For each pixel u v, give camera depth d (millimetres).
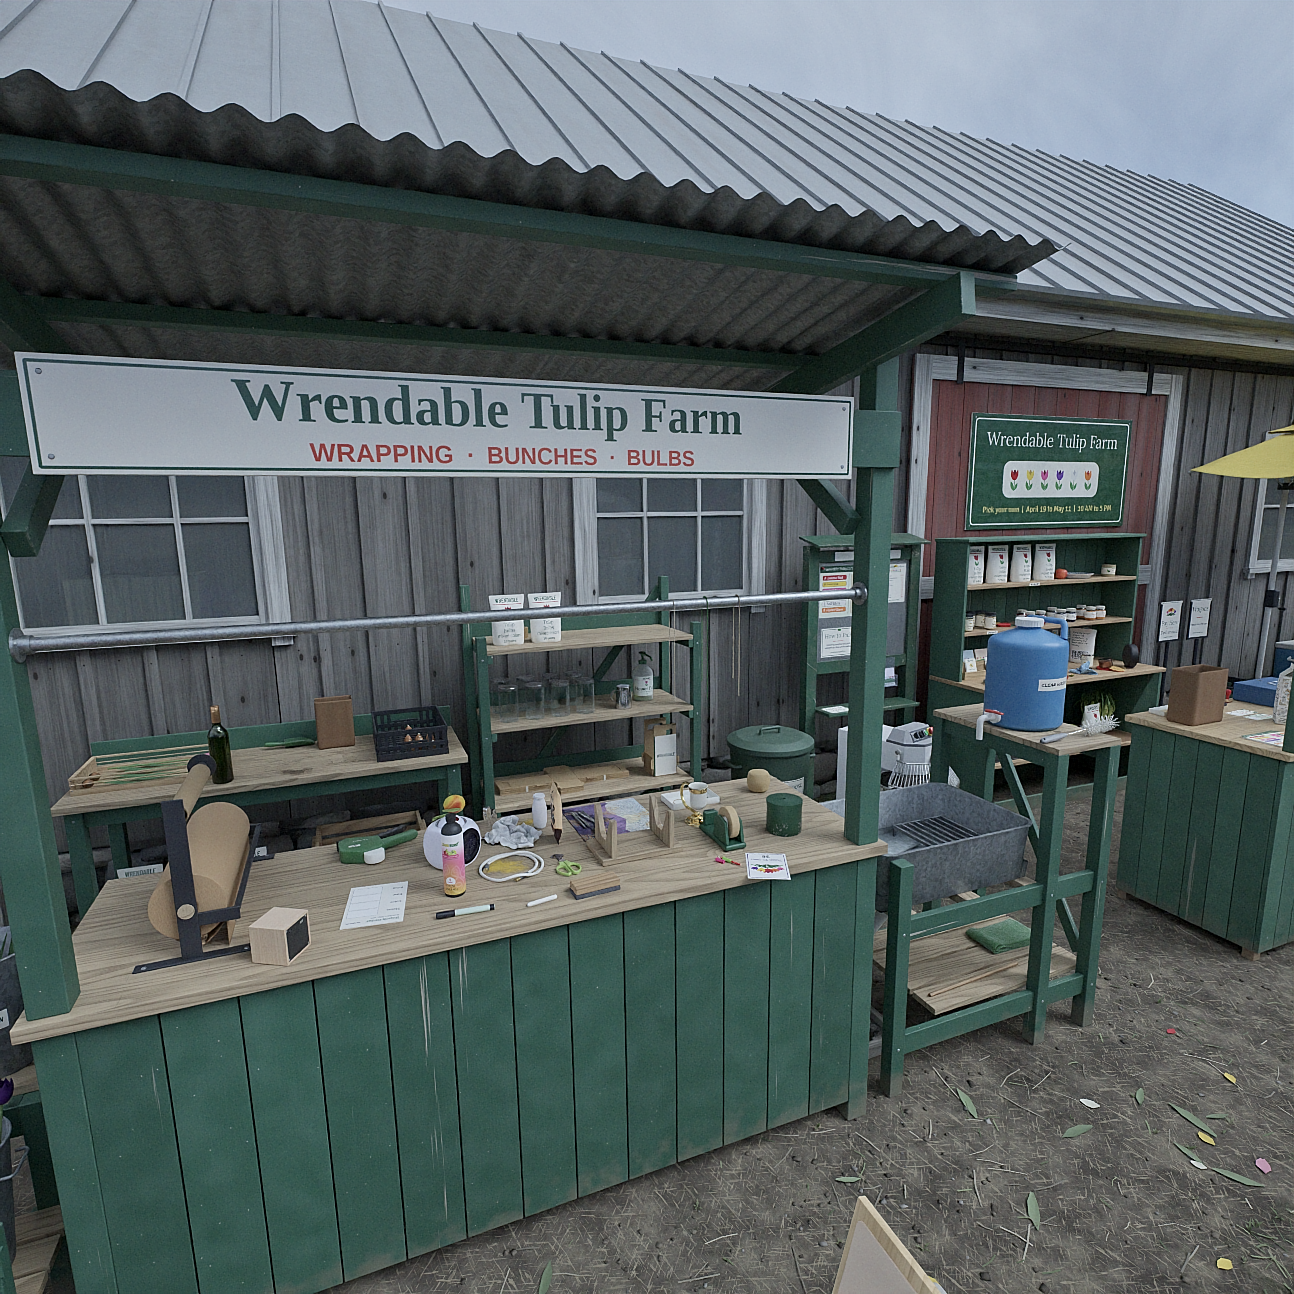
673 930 1944
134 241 1336
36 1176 1732
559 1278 1831
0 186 1145
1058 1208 1996
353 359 1985
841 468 1885
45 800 1422
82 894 2812
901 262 1570
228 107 1027
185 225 1278
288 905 1849
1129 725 5093
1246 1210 1982
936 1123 2280
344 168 1173
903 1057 2373
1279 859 2986
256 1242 1665
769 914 2053
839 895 2135
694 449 1729
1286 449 5130
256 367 1380
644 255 1511
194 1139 1579
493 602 3427
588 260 1533
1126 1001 2833
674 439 1707
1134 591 4986
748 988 2067
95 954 1650
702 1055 2045
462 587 3619
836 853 2088
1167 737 3303
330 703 3362
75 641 1377
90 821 2799
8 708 1337
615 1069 1946
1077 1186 2060
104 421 1308
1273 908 3027
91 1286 1548
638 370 2192
